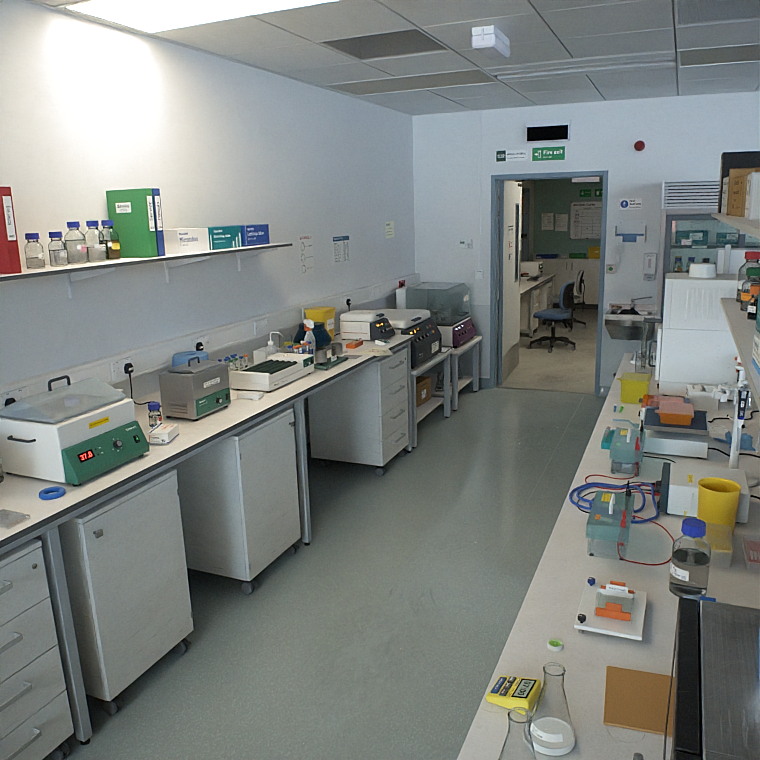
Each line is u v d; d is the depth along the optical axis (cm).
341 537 395.4
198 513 336.2
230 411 327.8
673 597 161.7
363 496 451.5
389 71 457.3
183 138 374.6
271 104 450.9
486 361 706.9
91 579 239.0
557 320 879.4
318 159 513.6
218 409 331.7
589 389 694.3
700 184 527.9
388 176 635.7
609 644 145.2
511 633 150.5
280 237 472.8
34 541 217.4
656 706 125.4
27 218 287.7
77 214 312.1
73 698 235.7
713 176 588.0
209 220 400.7
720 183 367.6
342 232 558.0
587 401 652.3
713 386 315.3
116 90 327.6
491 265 681.6
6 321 282.1
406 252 689.6
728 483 191.2
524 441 547.2
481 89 537.1
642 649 143.0
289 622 314.0
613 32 363.3
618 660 139.9
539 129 628.5
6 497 232.2
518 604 322.7
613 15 329.9
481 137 658.6
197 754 236.2
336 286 554.8
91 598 240.9
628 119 604.5
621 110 605.1
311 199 508.2
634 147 604.9
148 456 269.2
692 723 83.3
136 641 261.9
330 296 538.7
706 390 309.0
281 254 475.5
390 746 238.1
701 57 428.8
